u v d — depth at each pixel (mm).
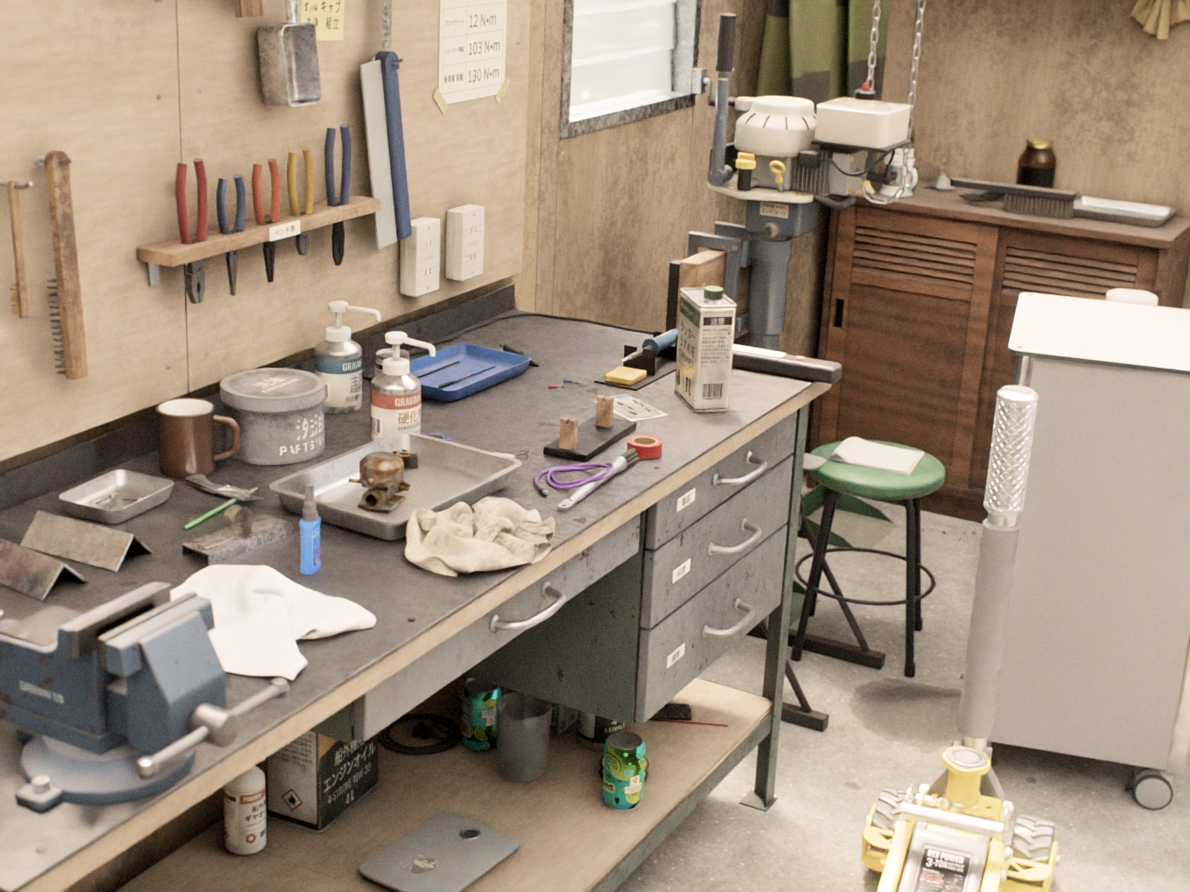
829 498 3812
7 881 1498
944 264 4599
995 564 2871
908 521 3781
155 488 2358
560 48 3352
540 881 2668
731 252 3530
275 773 2766
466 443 2615
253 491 2382
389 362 2549
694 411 2802
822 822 3268
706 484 2744
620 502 2412
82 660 1614
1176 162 4559
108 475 2363
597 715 2745
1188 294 4635
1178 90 4508
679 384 2869
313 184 2619
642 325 3908
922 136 4867
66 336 2228
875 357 4761
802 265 4705
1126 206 4596
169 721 1583
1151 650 3262
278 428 2473
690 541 2732
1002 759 3524
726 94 3405
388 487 2322
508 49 3105
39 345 2250
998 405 2804
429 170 2960
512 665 2800
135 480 2371
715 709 3220
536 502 2399
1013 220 4458
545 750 2943
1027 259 4510
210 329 2541
